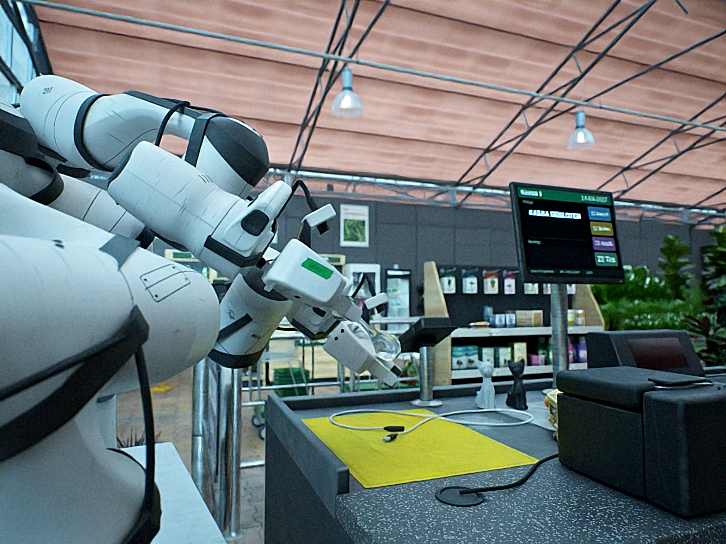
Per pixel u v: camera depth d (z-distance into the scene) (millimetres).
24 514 269
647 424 554
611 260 1296
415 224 10864
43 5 4805
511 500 570
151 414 314
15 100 5831
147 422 313
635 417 570
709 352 6058
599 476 616
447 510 543
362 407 1128
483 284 3054
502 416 1037
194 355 390
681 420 518
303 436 751
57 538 277
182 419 4544
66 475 276
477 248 11408
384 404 1160
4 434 249
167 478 939
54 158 786
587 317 3168
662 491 535
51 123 675
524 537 480
